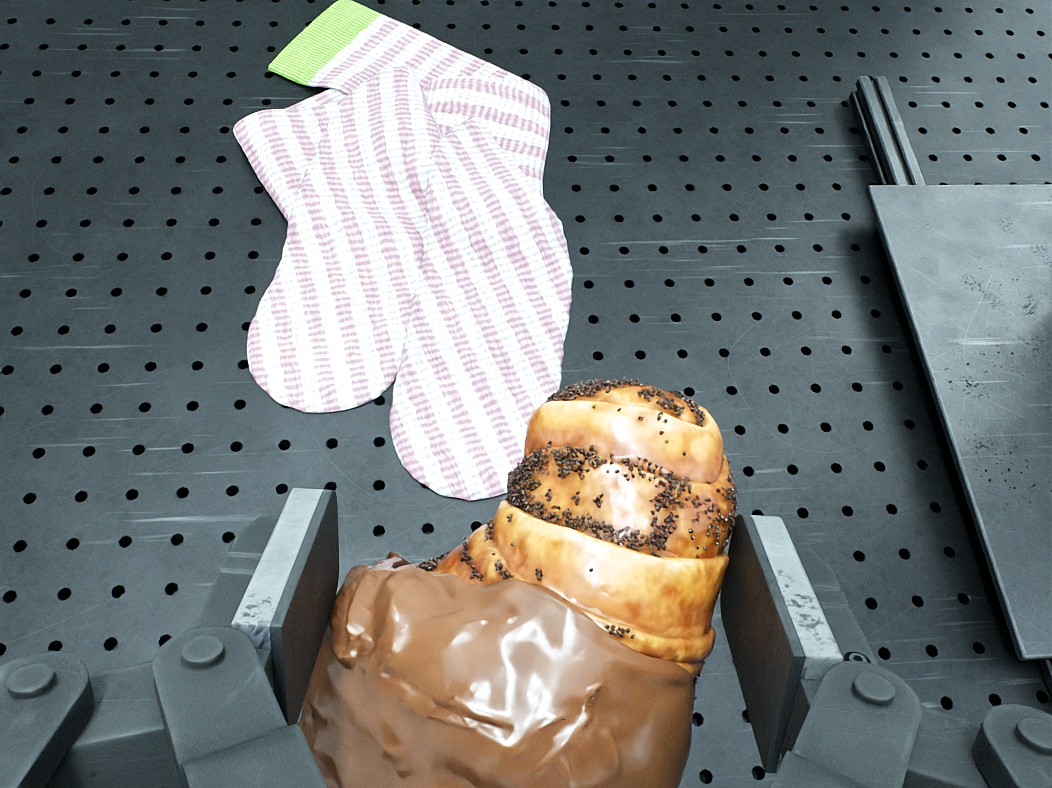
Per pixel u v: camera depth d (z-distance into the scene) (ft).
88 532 1.484
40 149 1.862
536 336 1.715
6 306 1.677
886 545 1.576
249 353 1.658
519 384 1.662
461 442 1.598
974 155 2.052
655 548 0.480
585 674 0.453
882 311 1.820
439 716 0.450
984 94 2.152
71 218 1.784
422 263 1.766
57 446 1.552
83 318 1.677
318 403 1.615
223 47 2.042
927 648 1.515
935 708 1.447
